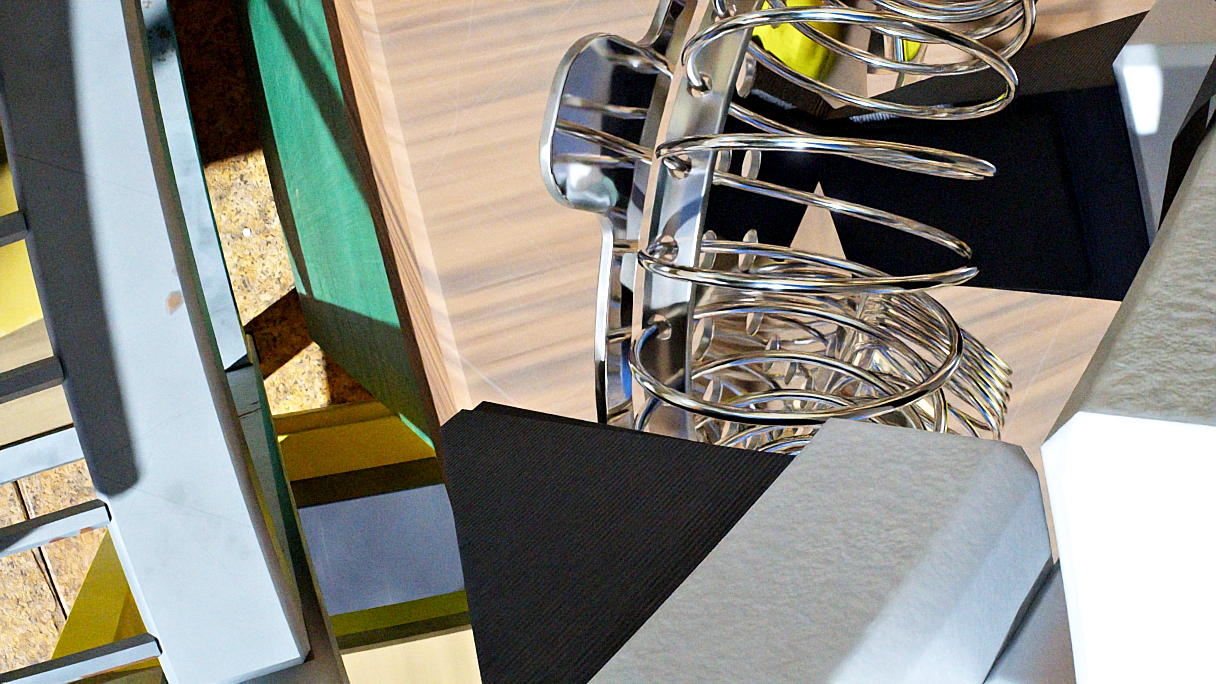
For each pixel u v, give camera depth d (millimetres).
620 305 71
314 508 738
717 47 71
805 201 77
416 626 334
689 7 69
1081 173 81
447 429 73
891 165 75
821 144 56
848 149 55
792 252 78
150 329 135
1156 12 76
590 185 64
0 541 128
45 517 131
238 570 141
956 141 86
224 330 622
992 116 84
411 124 145
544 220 154
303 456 830
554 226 154
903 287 57
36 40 125
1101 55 81
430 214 147
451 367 151
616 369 73
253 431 373
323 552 742
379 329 380
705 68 72
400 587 765
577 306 156
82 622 351
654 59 66
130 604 382
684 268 61
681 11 68
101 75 129
